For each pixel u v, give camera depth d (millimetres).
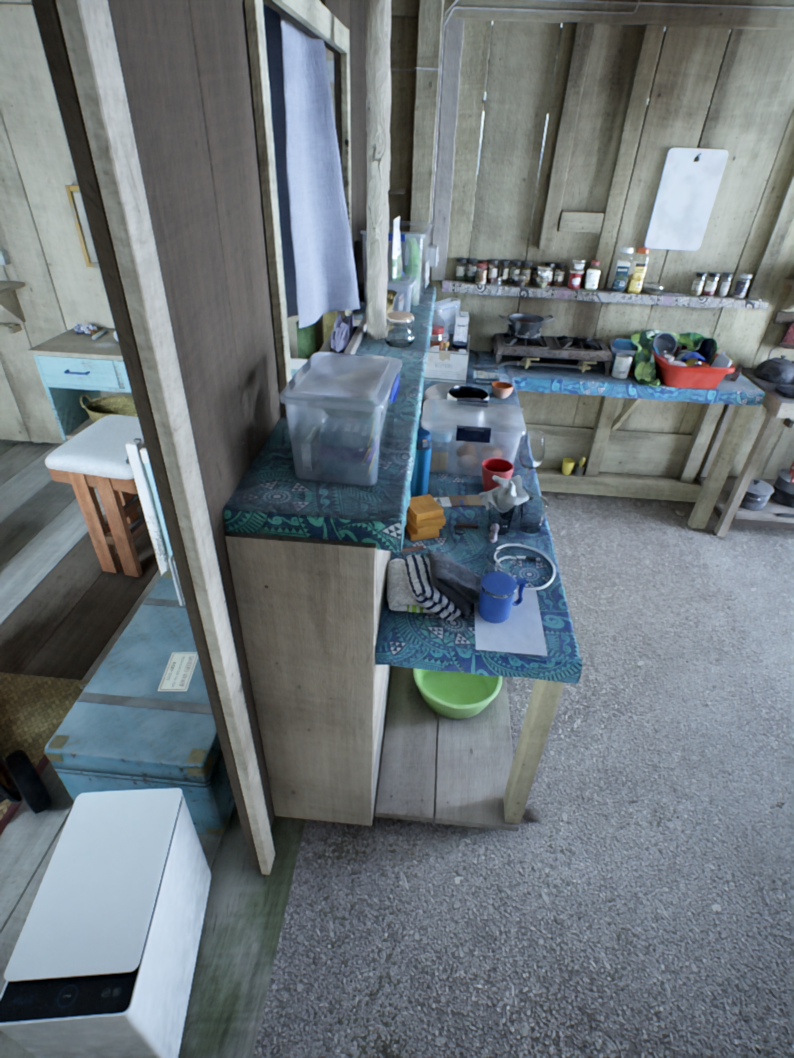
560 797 1888
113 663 1800
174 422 822
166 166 791
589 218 2716
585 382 2821
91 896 1185
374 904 1604
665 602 2722
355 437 1174
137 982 1084
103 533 2603
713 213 2699
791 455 3378
